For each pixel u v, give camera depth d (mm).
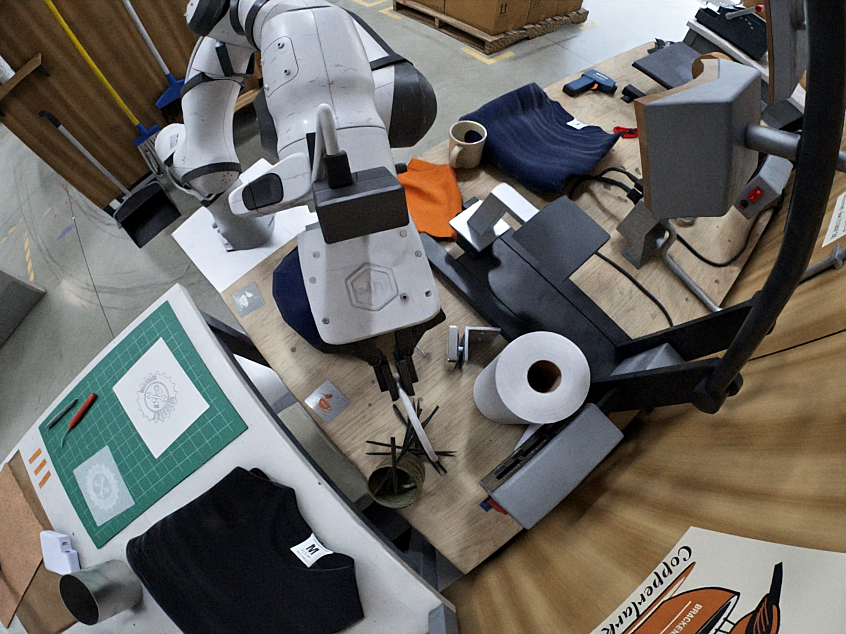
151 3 944
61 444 487
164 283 1575
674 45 889
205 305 1541
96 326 1492
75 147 1182
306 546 460
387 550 483
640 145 229
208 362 566
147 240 1654
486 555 574
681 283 758
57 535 409
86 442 501
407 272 295
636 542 354
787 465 251
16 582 358
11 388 1344
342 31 229
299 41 218
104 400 530
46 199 1790
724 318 399
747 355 248
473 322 722
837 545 134
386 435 648
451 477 624
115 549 438
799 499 205
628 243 788
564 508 592
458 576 679
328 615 389
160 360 560
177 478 495
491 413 579
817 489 194
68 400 524
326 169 171
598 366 664
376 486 560
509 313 697
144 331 578
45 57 769
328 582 419
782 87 542
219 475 504
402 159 1814
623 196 833
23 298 1413
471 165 830
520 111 856
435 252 737
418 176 823
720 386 298
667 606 225
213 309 1535
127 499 472
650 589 263
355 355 320
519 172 781
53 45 760
